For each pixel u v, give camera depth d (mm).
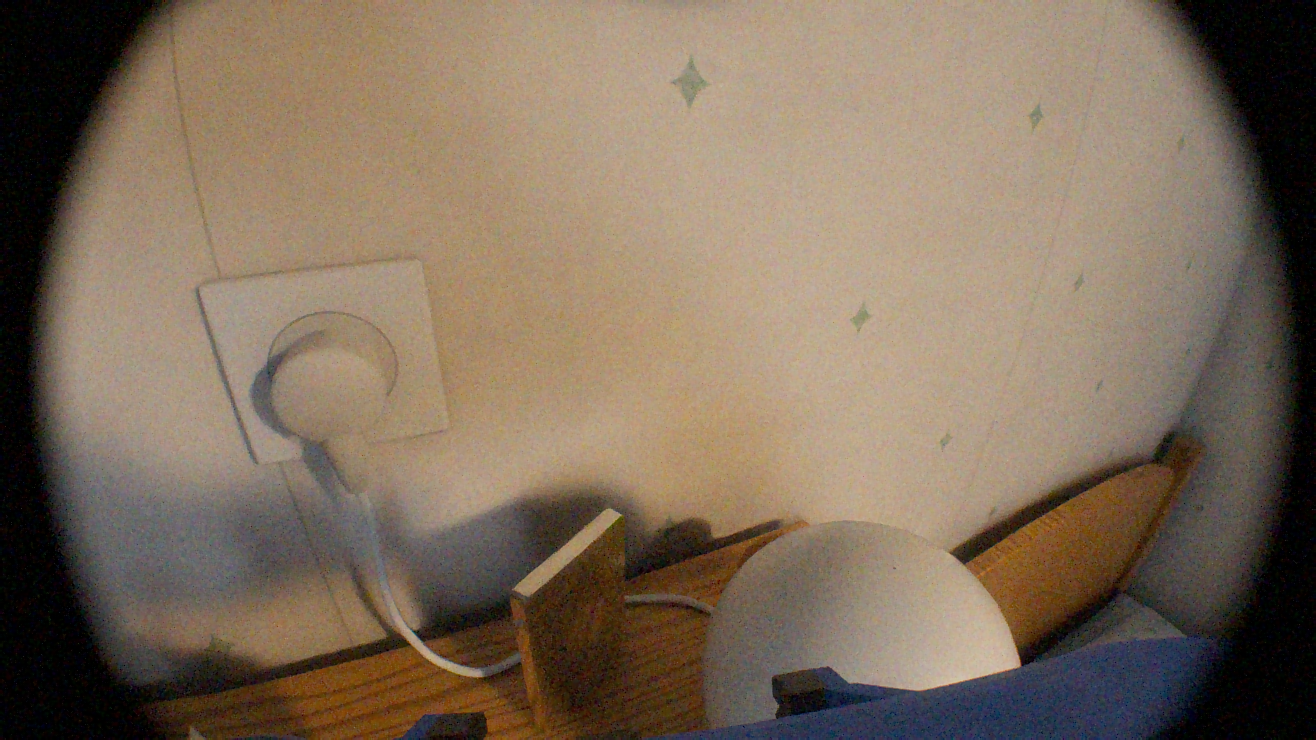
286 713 246
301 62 177
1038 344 469
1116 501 641
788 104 266
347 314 213
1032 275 419
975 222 362
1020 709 74
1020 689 80
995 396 473
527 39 206
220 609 251
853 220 315
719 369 321
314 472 244
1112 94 371
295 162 190
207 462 220
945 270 370
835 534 193
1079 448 620
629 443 317
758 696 162
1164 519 788
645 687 277
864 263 334
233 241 192
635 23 220
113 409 194
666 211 263
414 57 192
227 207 186
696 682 280
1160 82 395
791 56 255
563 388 282
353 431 205
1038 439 553
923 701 83
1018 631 691
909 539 189
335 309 211
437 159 212
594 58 220
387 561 282
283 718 244
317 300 206
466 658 286
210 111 171
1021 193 371
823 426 385
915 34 278
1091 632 786
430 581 299
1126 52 359
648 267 272
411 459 263
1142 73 378
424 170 211
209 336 201
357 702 257
